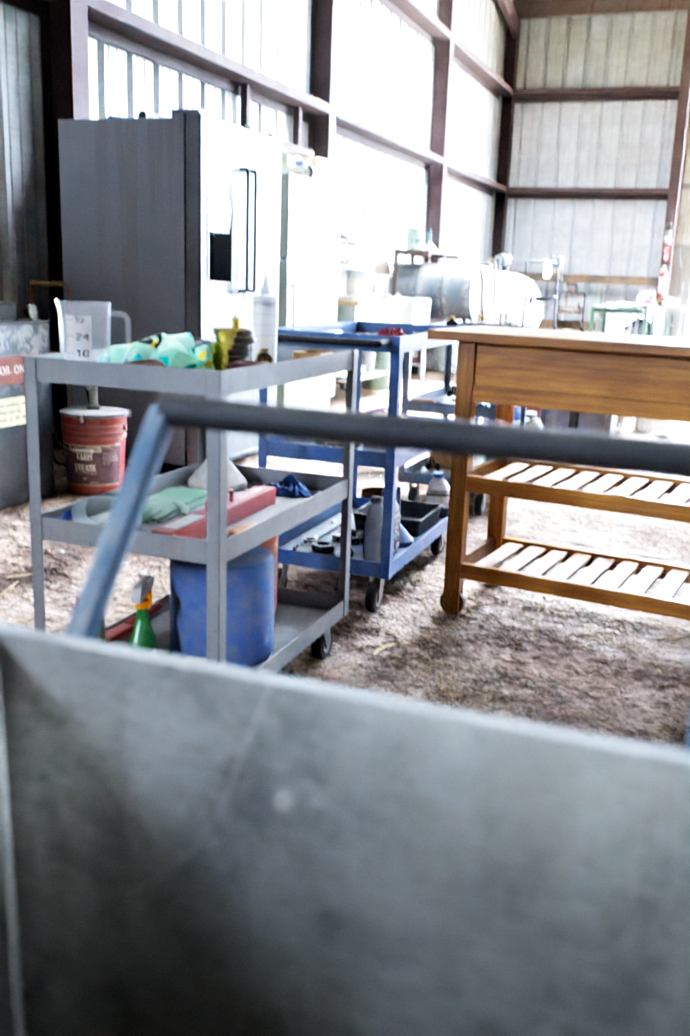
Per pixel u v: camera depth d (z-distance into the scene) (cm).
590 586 292.8
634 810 62.7
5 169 513.3
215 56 659.0
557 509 471.5
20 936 80.0
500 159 1523.9
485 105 1416.3
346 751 69.2
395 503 330.4
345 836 69.6
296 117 821.0
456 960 67.4
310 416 84.4
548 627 308.8
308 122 855.7
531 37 1472.4
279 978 72.2
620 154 1466.6
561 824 64.4
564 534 424.8
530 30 1470.3
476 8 1310.6
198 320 488.4
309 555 316.3
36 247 543.1
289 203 585.5
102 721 75.9
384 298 865.0
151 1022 76.2
